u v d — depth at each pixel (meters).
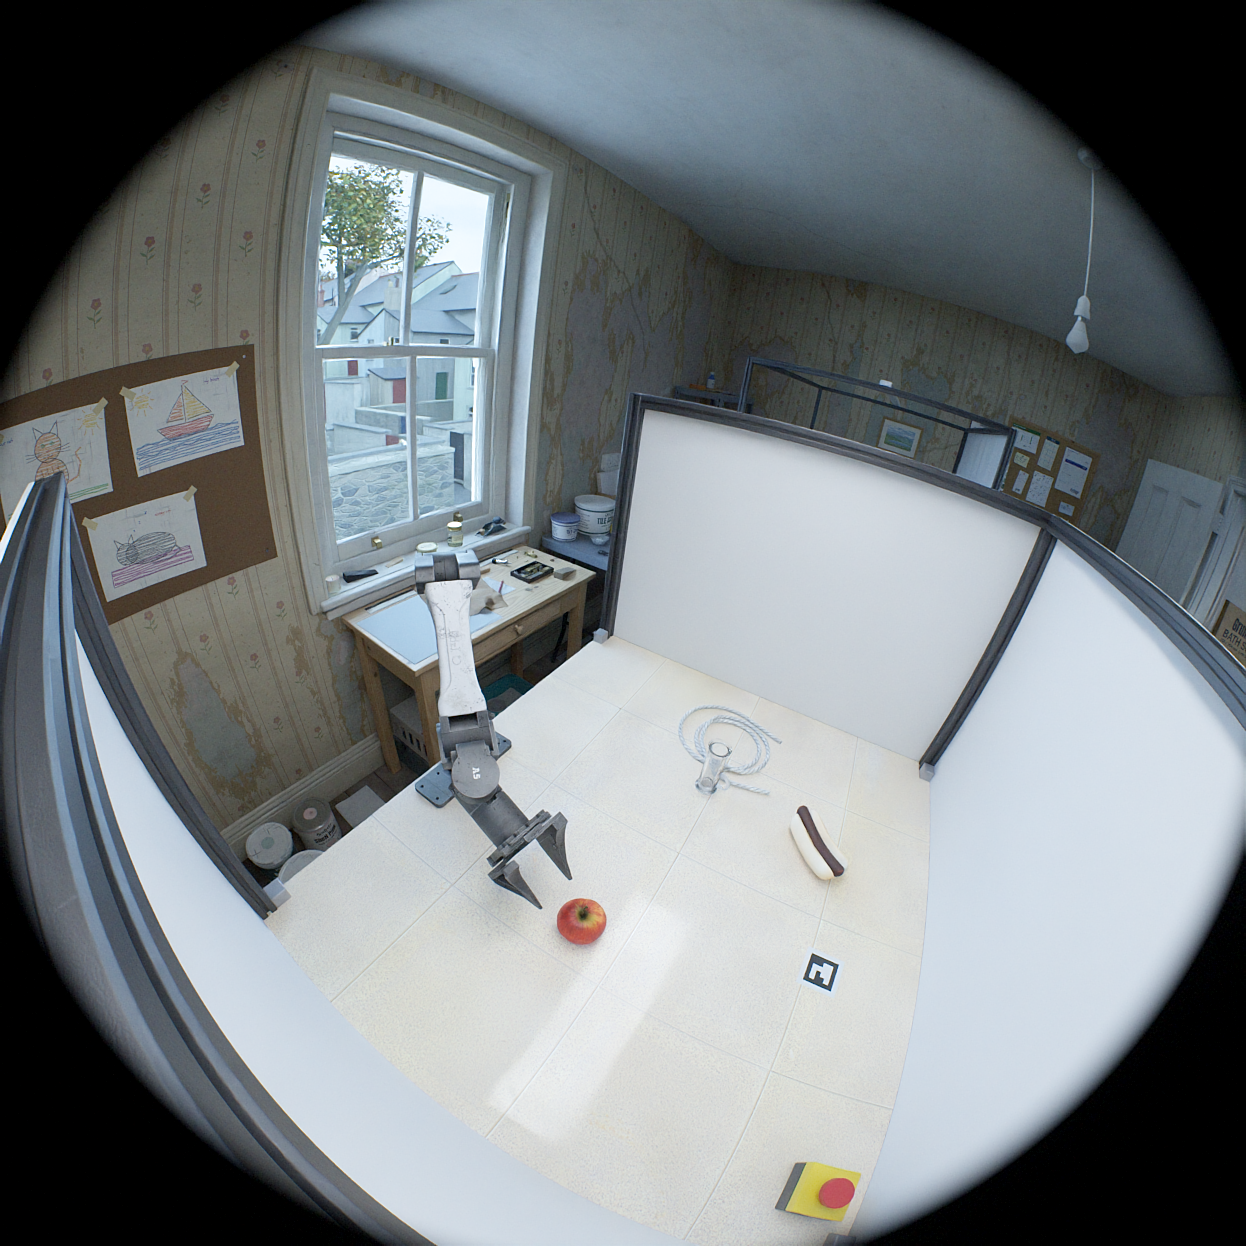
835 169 1.149
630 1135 0.341
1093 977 0.207
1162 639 0.294
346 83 0.600
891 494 0.786
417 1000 0.451
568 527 2.157
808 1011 0.486
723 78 0.756
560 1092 0.382
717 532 1.003
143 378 0.648
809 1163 0.278
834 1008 0.487
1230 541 1.030
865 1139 0.312
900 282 2.233
